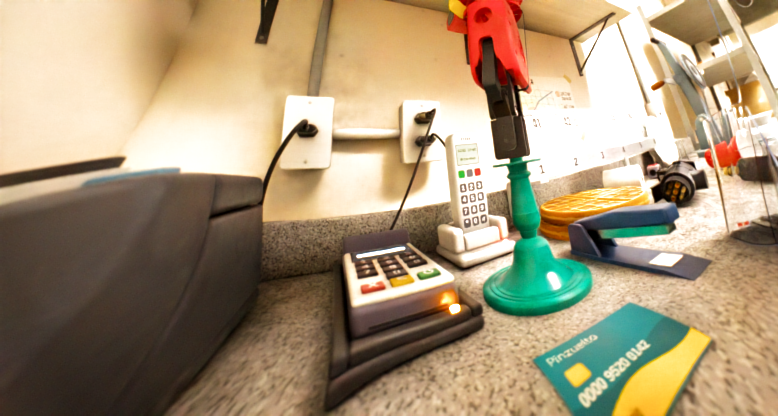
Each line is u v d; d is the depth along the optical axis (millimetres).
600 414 78
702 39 1649
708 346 95
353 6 525
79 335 72
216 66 335
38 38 192
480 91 615
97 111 224
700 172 336
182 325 103
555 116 472
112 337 79
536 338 125
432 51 589
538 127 434
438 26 630
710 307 115
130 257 76
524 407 84
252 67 370
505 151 236
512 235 374
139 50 250
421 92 531
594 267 212
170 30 291
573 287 169
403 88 513
